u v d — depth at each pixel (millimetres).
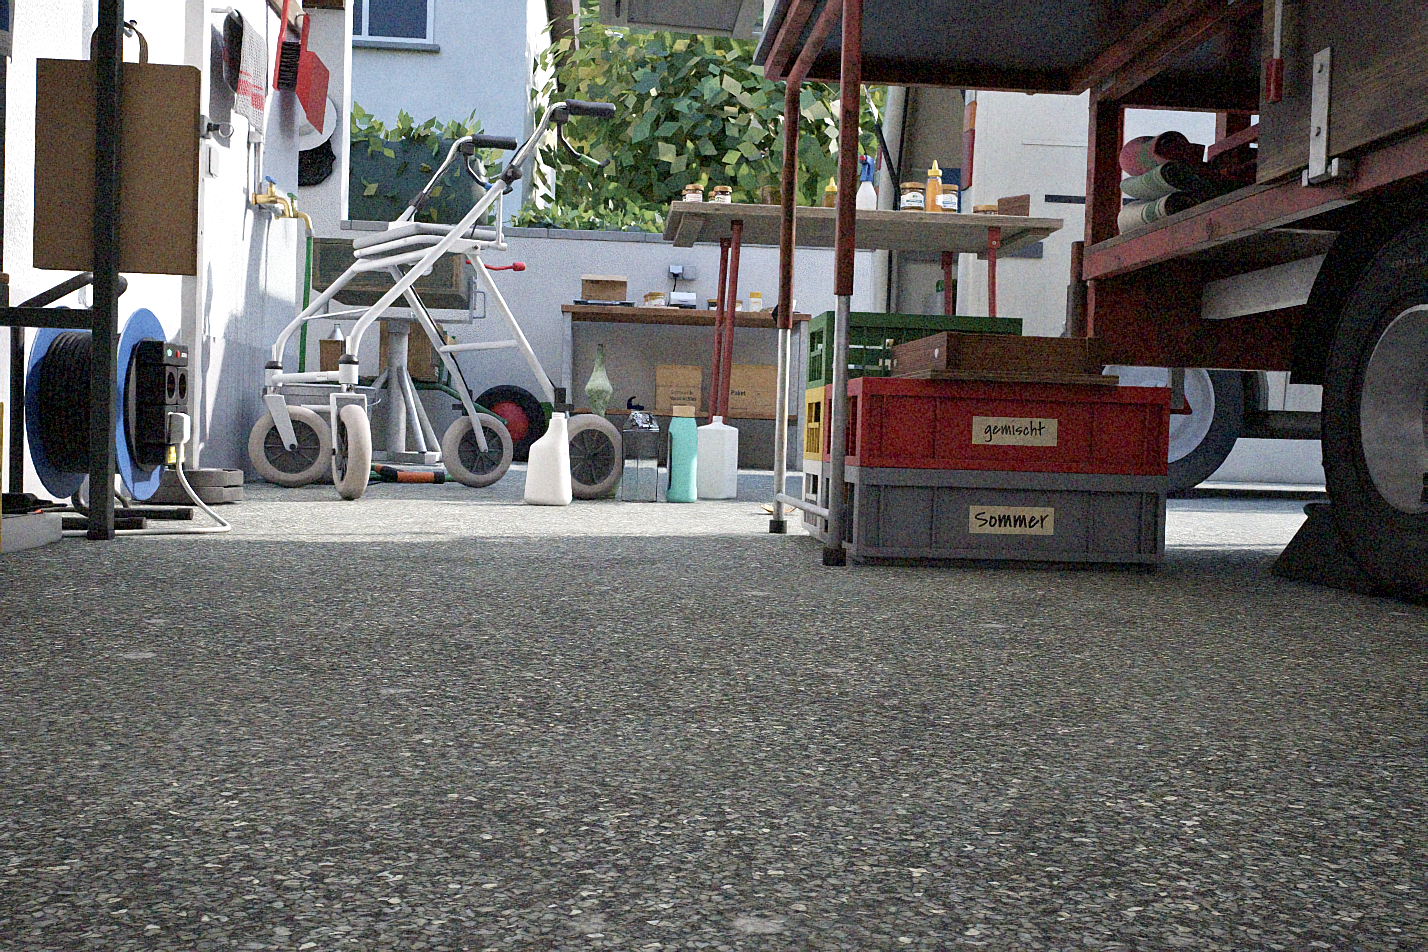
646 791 631
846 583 1575
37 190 1845
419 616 1190
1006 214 3730
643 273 7411
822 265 7483
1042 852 556
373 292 5721
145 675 877
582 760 687
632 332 7415
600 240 7385
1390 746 780
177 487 2609
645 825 577
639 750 713
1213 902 501
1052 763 712
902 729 785
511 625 1153
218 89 3472
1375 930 477
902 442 1808
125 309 2848
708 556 1870
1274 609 1448
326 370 6861
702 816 593
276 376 3401
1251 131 2235
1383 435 1627
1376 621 1370
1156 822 606
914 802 627
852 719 809
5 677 856
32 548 1686
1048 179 4558
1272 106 1718
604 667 961
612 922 461
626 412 6869
